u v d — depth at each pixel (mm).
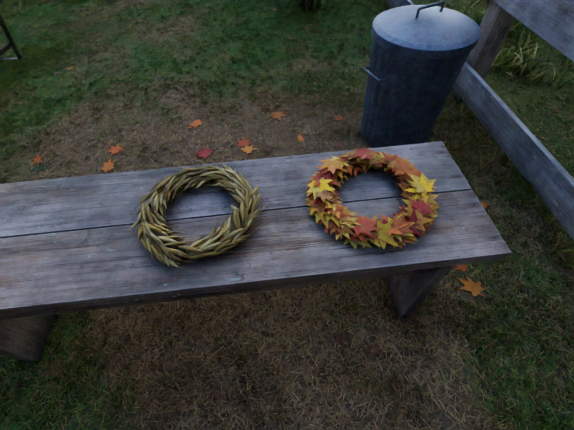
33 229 787
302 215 785
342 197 816
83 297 672
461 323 1052
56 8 2854
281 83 1975
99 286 686
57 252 743
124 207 821
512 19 1453
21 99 1965
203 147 1635
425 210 724
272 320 1079
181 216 796
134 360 1010
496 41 1529
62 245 755
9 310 670
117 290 679
